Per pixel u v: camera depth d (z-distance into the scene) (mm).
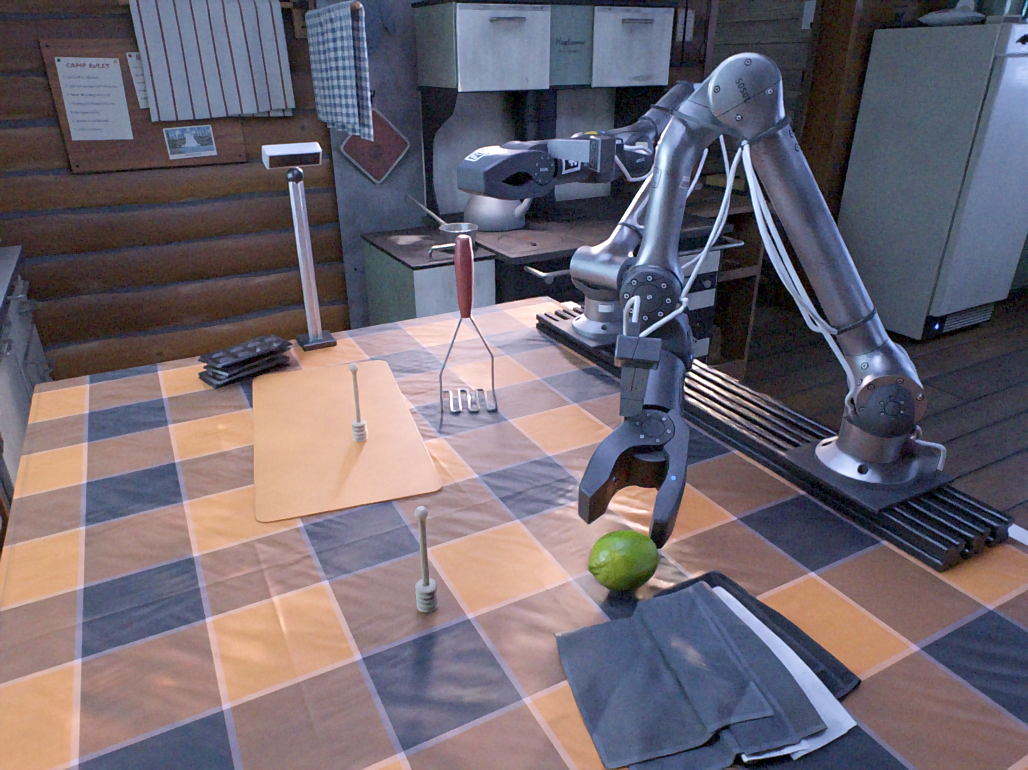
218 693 576
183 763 519
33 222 2105
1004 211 3308
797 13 4823
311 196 2456
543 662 602
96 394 1099
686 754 519
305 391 1095
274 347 1158
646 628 623
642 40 2361
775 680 558
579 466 889
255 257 2439
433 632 635
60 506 822
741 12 5227
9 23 1913
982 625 635
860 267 3678
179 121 2166
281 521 790
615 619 647
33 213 2100
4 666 604
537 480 861
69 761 521
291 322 2585
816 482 812
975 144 3071
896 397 715
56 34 1964
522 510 804
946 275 3298
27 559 735
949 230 3254
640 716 548
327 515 800
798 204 707
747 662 574
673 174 738
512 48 2162
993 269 3452
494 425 991
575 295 2150
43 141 2038
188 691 578
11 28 1915
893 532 739
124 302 2299
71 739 538
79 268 2202
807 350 3467
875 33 3353
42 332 2220
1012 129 3098
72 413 1040
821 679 575
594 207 2668
